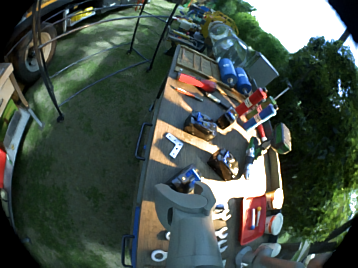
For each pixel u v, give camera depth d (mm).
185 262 75
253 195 424
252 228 360
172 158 395
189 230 125
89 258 431
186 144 437
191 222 140
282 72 1887
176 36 1221
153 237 263
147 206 302
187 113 499
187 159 415
